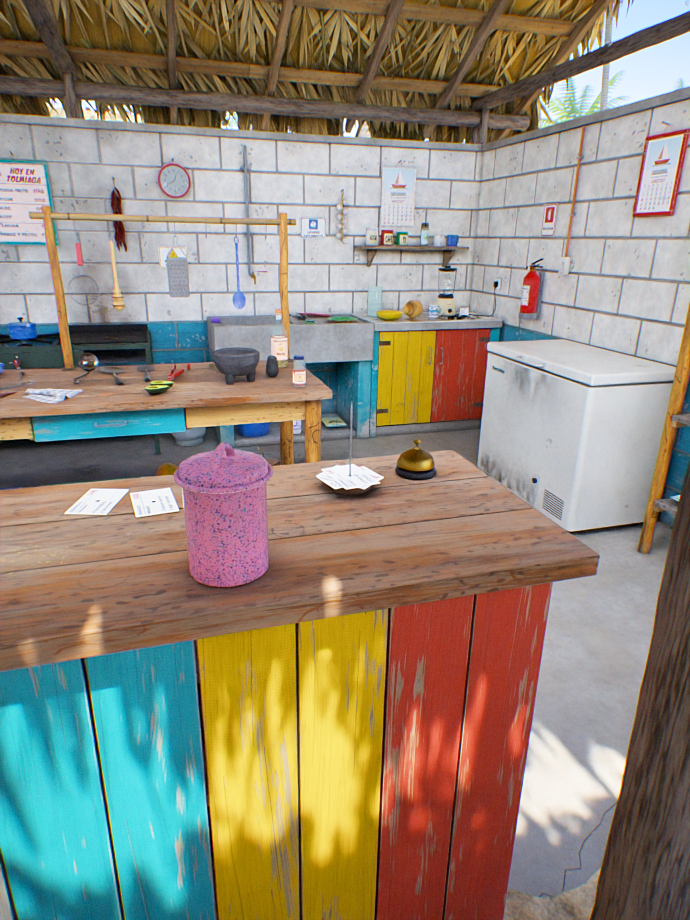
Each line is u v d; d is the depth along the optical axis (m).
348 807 1.076
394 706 1.026
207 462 0.858
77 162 4.065
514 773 1.173
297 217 4.569
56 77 4.238
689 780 0.831
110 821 0.939
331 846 1.097
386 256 4.857
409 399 4.688
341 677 0.973
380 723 1.030
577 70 3.769
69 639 0.764
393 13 3.865
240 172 4.360
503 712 1.107
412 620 0.975
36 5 2.823
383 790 1.087
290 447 3.202
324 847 1.092
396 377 4.595
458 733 1.092
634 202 3.343
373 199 4.680
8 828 0.890
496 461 3.759
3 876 0.917
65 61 3.725
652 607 2.569
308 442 2.593
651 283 3.274
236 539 0.844
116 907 1.000
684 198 3.034
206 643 0.880
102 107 4.637
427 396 4.723
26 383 2.529
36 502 1.133
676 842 0.869
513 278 4.530
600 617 2.494
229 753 0.960
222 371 2.561
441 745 1.090
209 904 1.058
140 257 4.361
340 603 0.863
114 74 4.206
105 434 2.351
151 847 0.979
